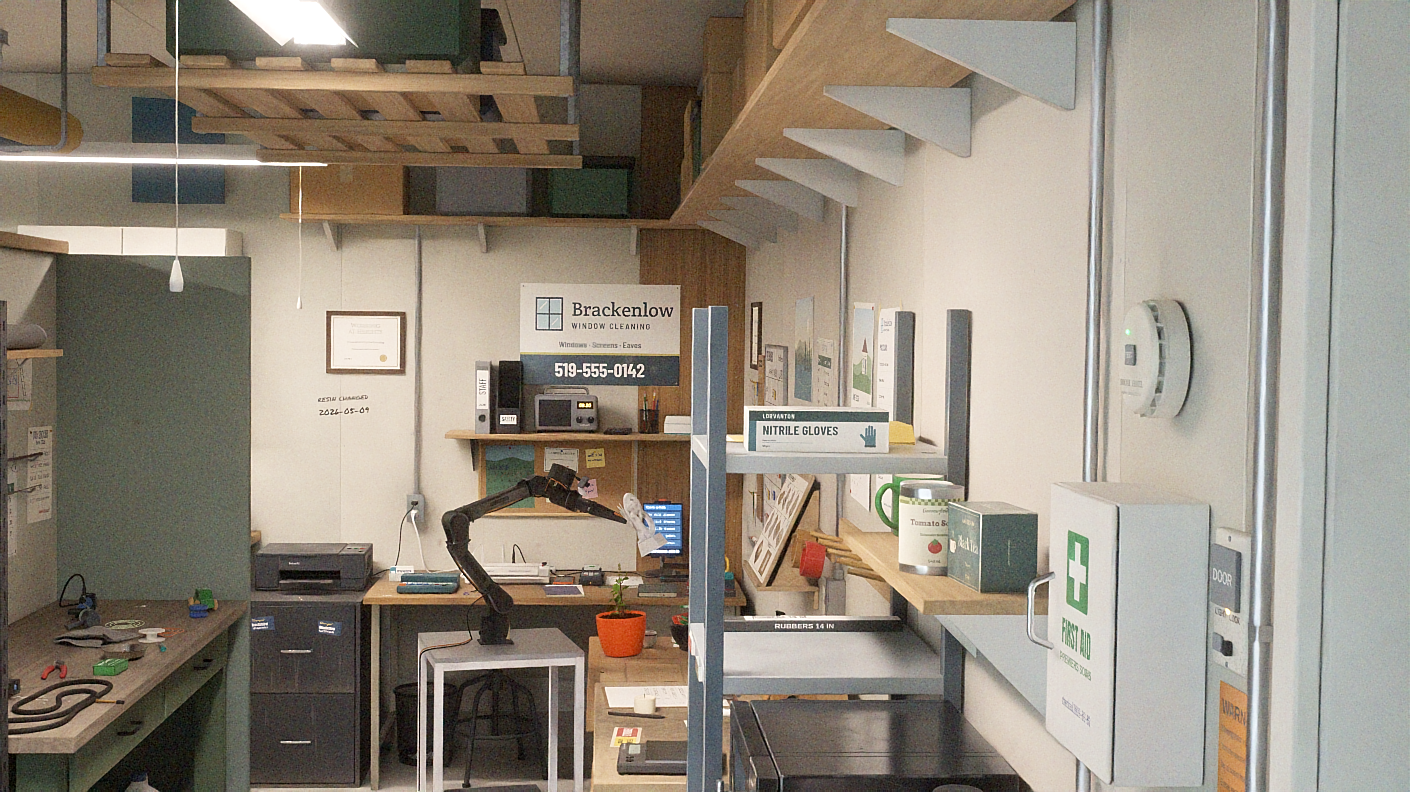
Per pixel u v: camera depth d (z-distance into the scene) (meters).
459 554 5.050
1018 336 2.446
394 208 6.617
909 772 2.290
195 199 6.875
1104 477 2.023
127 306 5.206
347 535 7.002
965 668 2.775
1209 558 1.673
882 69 2.578
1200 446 1.701
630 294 7.027
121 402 5.216
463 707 7.058
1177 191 1.777
